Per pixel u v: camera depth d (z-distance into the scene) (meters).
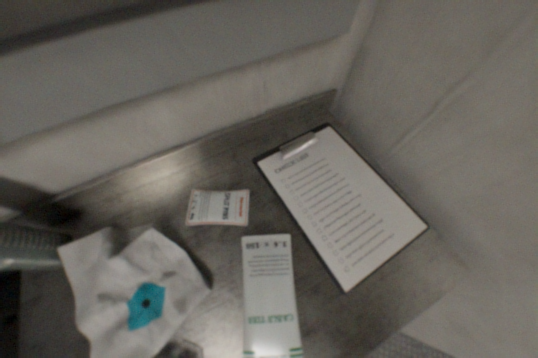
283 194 0.366
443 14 0.233
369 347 0.266
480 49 0.217
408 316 0.283
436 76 0.269
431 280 0.304
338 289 0.296
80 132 0.248
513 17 0.185
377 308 0.287
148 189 0.375
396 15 0.280
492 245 0.295
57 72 0.155
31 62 0.142
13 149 0.224
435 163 0.324
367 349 0.265
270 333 0.260
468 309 0.382
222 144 0.388
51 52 0.143
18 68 0.141
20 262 0.251
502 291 0.308
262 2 0.184
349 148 0.415
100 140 0.271
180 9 0.160
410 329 0.613
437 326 0.489
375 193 0.368
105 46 0.156
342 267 0.309
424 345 0.927
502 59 0.205
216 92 0.298
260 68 0.298
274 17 0.201
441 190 0.334
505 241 0.276
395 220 0.344
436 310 0.469
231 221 0.334
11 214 0.290
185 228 0.341
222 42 0.198
